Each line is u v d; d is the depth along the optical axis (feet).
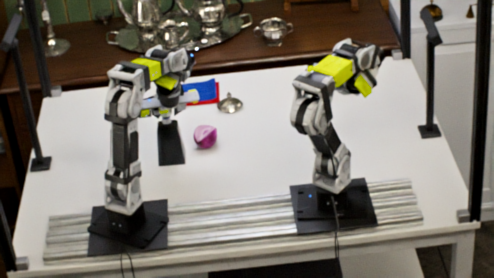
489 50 7.019
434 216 8.010
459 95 11.504
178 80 8.139
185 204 8.282
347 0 11.737
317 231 7.796
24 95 8.708
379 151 8.886
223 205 8.236
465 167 12.087
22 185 11.707
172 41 10.938
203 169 8.879
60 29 11.745
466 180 12.199
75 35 11.561
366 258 11.018
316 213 7.945
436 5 11.087
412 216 7.877
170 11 11.884
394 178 8.513
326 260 9.594
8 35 8.217
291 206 8.300
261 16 11.545
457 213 7.880
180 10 11.283
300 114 7.263
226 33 11.219
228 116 9.620
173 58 7.971
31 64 11.027
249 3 11.883
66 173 9.006
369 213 7.931
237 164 8.902
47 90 10.199
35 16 9.723
